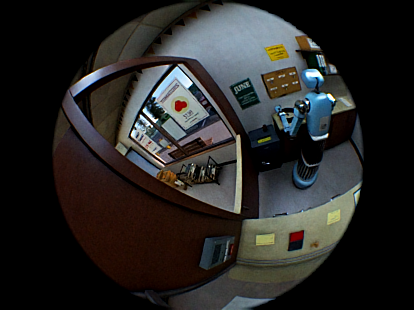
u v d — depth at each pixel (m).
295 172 1.044
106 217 0.093
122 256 0.069
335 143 0.601
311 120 0.411
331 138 0.609
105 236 0.067
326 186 0.632
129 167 0.165
